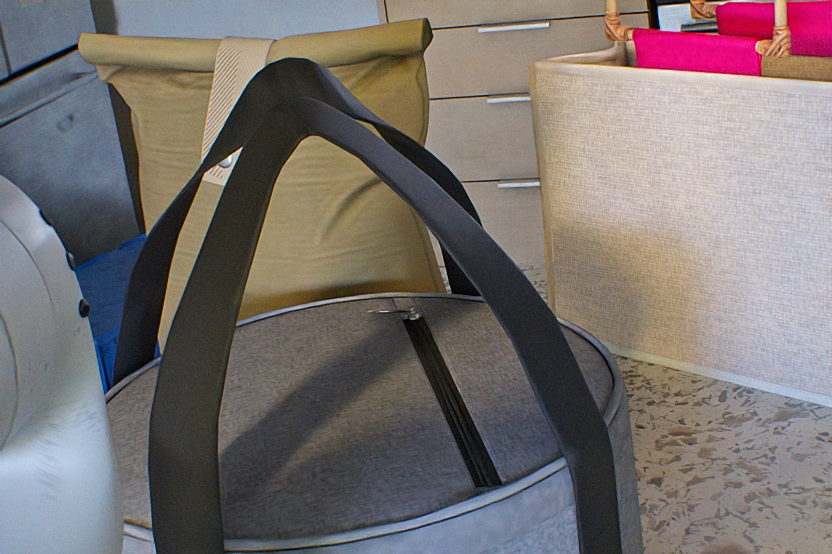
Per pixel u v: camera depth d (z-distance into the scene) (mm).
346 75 943
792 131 959
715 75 988
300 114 726
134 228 4255
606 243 1099
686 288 1055
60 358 454
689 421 1008
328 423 764
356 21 4063
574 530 713
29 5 3779
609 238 1096
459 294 921
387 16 3393
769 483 916
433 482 693
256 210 702
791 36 1055
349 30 934
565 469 703
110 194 4134
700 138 1012
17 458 470
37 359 431
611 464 729
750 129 981
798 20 1046
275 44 963
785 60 1071
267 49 963
